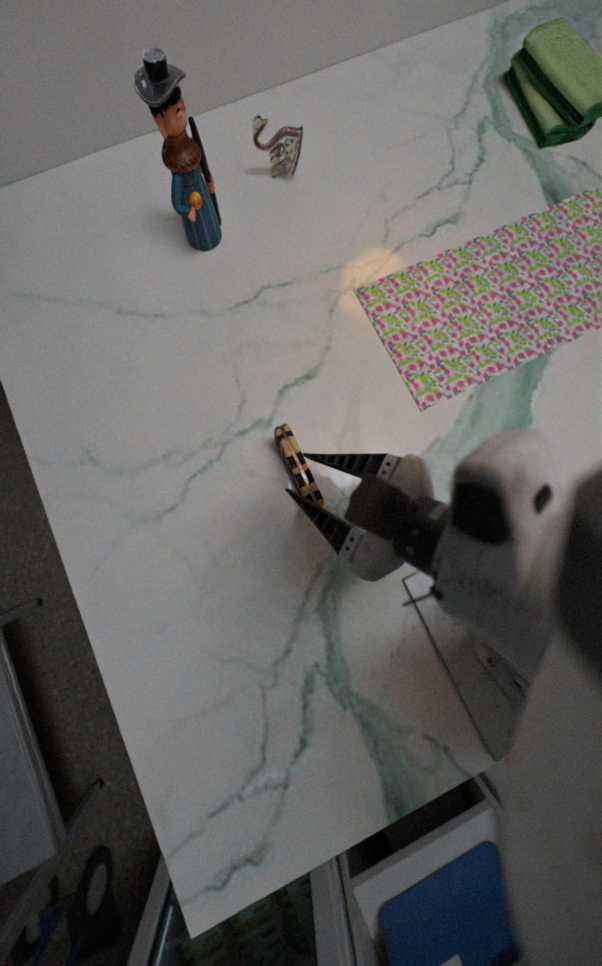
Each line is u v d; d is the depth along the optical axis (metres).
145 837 1.039
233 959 0.712
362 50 0.521
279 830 0.346
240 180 0.484
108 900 1.003
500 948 0.528
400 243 0.468
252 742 0.360
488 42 0.532
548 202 0.481
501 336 0.442
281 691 0.369
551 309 0.449
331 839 0.345
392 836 0.851
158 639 0.377
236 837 0.345
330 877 0.635
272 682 0.370
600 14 0.544
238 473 0.410
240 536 0.397
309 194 0.481
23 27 0.356
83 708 1.100
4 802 0.856
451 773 0.356
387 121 0.504
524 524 0.114
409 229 0.472
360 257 0.463
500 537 0.116
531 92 0.484
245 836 0.345
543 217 0.474
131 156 0.490
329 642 0.378
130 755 0.357
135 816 1.049
